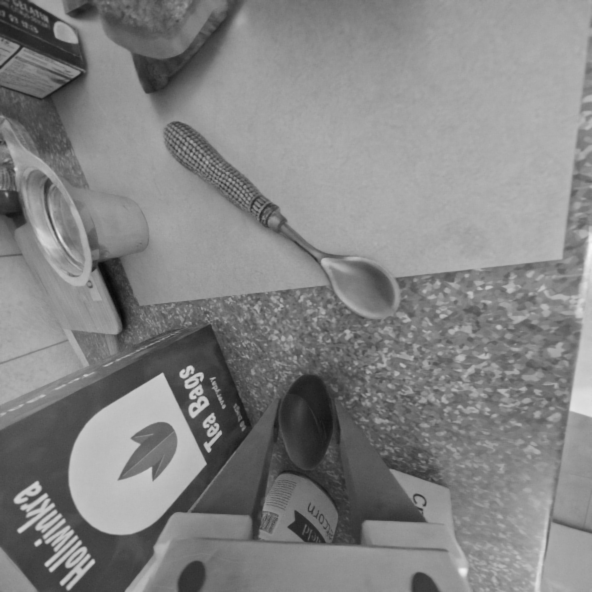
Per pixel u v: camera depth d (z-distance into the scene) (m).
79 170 0.226
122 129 0.178
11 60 0.158
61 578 0.117
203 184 0.162
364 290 0.135
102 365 0.177
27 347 0.355
